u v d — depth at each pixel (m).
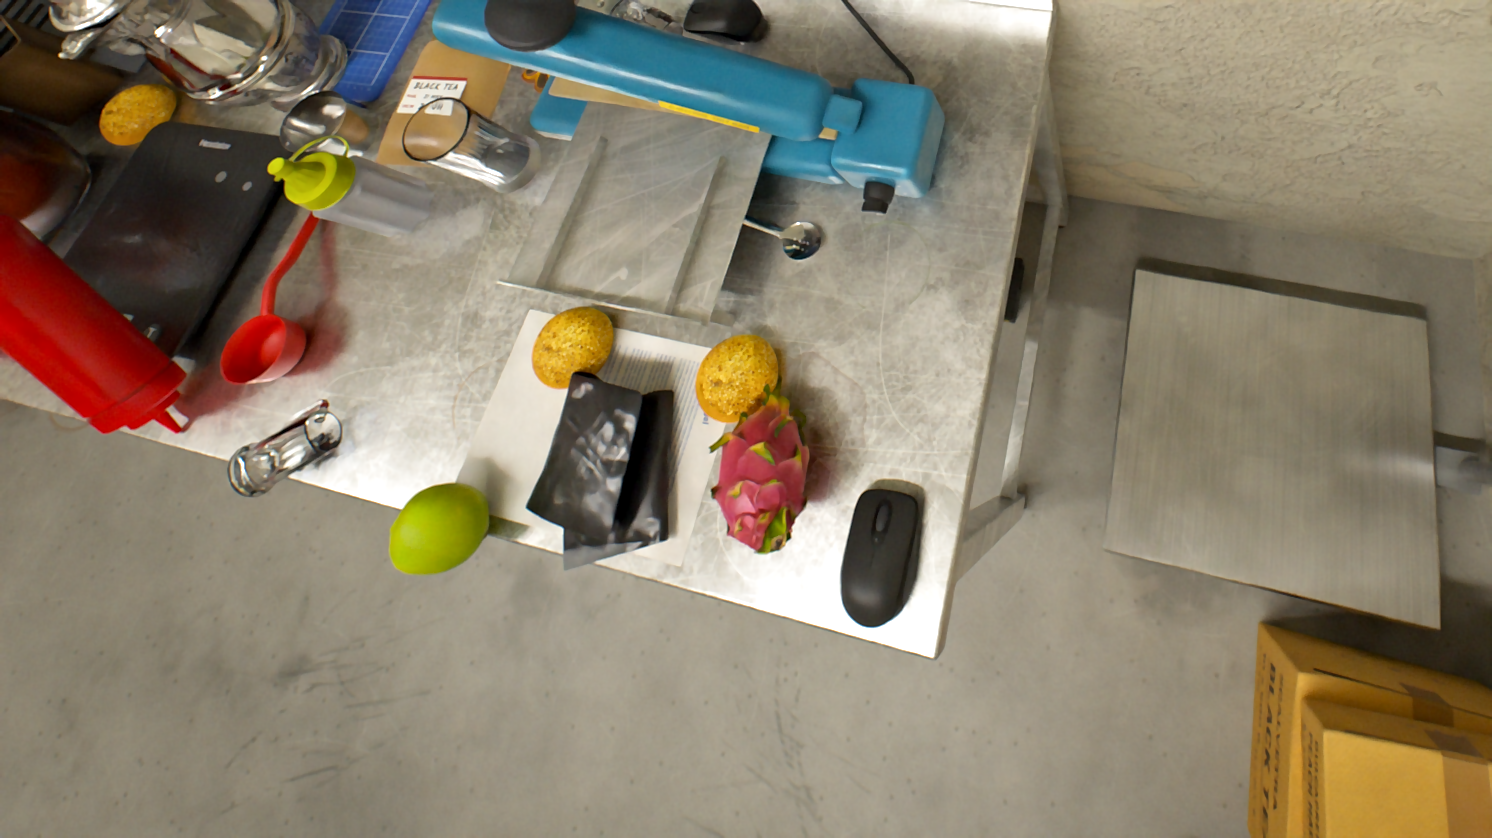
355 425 0.775
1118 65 1.040
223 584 1.500
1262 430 1.357
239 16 0.855
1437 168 1.142
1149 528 1.310
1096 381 1.493
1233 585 1.326
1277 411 1.367
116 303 0.837
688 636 1.379
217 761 1.372
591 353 0.755
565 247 0.771
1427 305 1.490
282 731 1.382
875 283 0.782
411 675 1.398
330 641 1.437
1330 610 1.296
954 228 0.799
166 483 1.597
